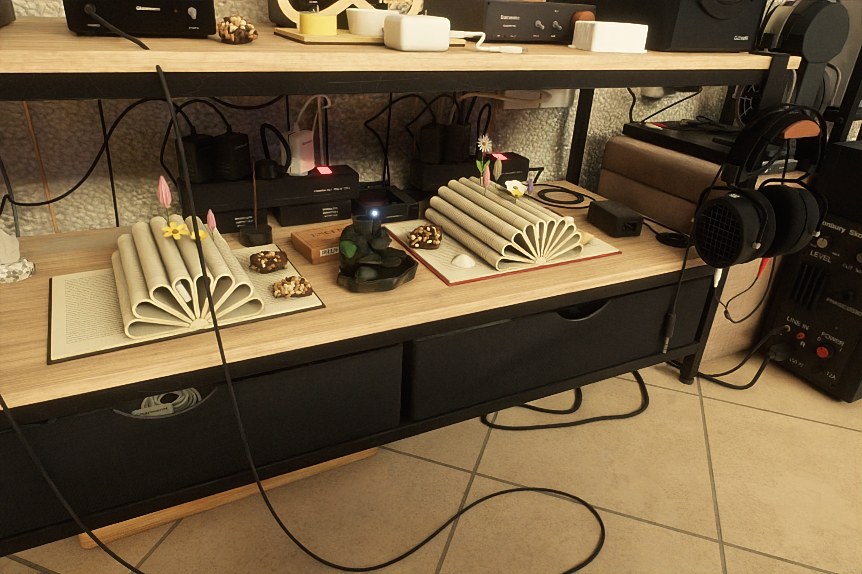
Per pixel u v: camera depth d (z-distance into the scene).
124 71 0.436
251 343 0.591
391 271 0.746
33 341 0.574
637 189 1.073
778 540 0.710
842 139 1.055
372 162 1.021
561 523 0.716
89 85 0.434
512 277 0.762
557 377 0.832
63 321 0.600
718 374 1.006
